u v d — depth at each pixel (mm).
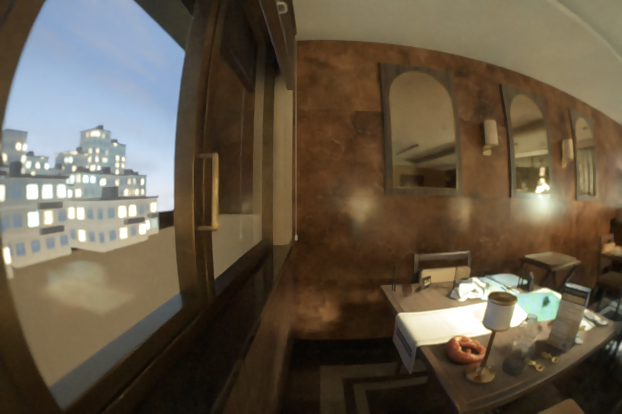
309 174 1740
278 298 1032
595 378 510
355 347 1770
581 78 1102
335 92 1695
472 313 811
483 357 460
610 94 983
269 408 740
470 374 460
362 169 1712
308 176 1741
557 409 329
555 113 1523
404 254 1721
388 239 1724
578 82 1189
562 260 1231
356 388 1310
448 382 468
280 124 1289
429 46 1573
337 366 1566
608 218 1482
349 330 1780
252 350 571
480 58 1545
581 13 556
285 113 1336
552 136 1546
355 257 1747
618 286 841
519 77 1546
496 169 1628
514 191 1601
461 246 1684
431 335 714
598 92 1110
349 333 1781
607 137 1420
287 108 1425
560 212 1578
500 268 1664
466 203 1665
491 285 1019
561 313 443
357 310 1767
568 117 1502
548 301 691
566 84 1342
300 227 1763
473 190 1655
